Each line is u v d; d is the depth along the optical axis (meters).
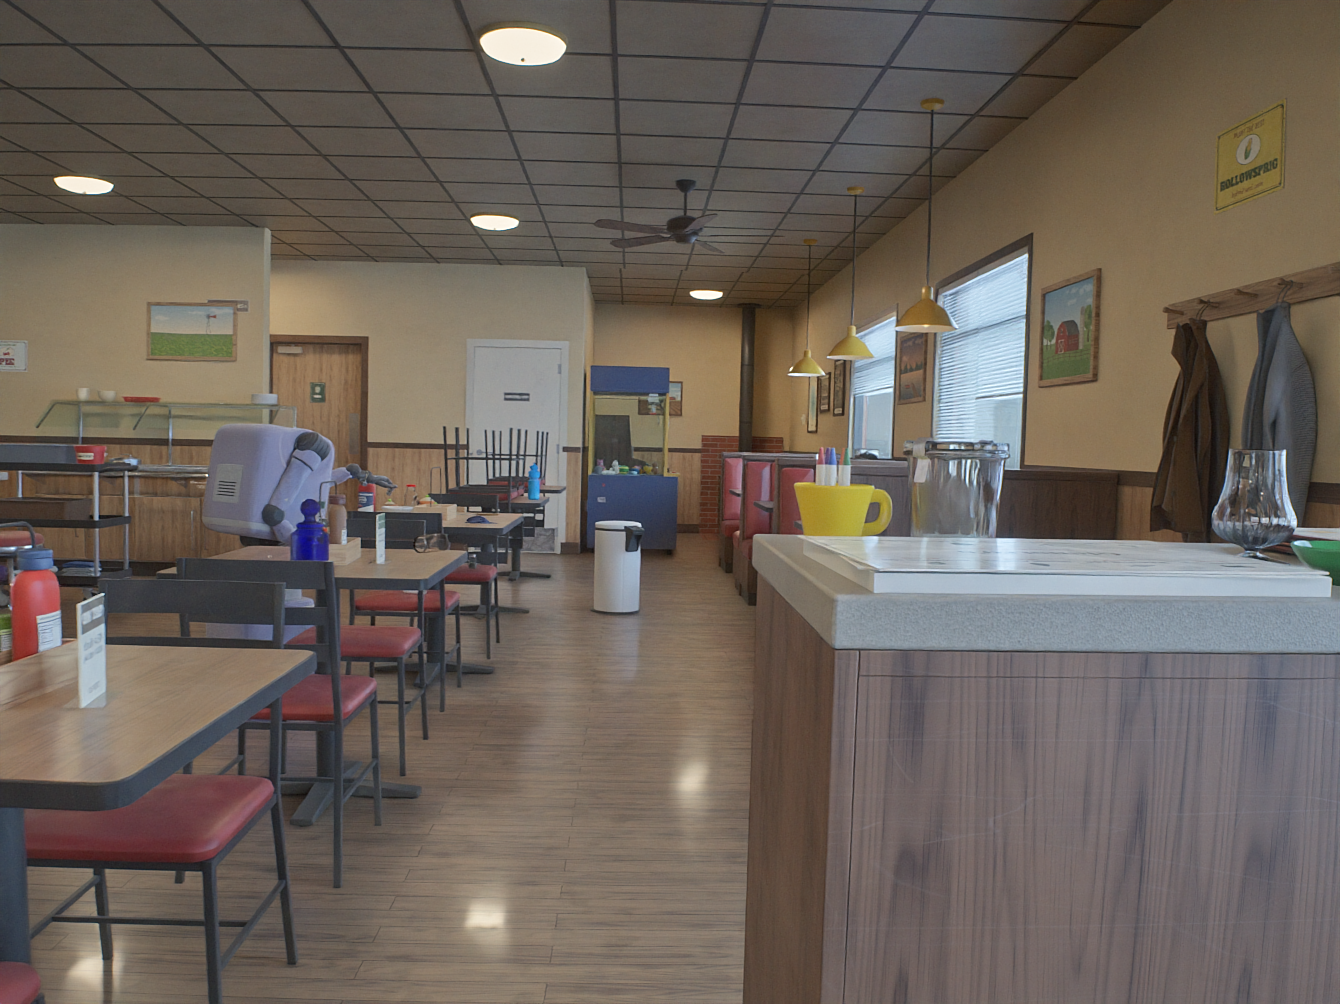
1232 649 0.729
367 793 3.256
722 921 2.487
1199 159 3.636
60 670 1.545
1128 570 0.745
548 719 4.274
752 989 1.106
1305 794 0.738
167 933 2.320
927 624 0.719
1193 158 3.677
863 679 0.719
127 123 5.689
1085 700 0.727
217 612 2.168
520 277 10.338
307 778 2.822
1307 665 0.732
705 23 4.222
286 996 2.078
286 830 2.974
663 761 3.749
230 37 4.433
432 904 2.532
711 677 5.127
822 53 4.515
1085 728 0.728
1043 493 4.208
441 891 2.608
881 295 8.466
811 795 0.788
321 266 10.251
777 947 0.937
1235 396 3.401
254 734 3.921
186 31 4.350
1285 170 3.131
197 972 2.155
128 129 5.812
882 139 5.770
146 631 5.859
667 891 2.650
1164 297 3.884
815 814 0.769
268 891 2.566
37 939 2.255
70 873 2.610
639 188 7.050
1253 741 0.734
